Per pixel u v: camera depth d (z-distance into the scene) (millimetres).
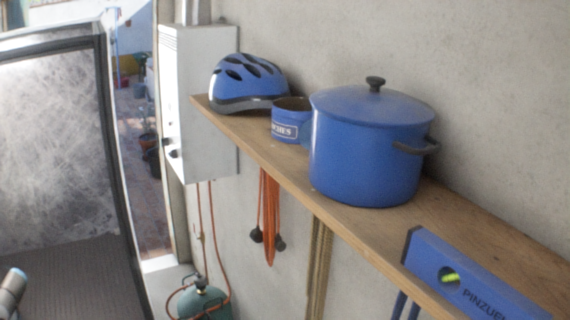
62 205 1626
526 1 432
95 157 1636
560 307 360
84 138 1574
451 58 581
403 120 509
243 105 895
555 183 454
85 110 1528
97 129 1592
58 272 1497
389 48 701
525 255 459
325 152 564
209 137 1389
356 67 798
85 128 1559
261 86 882
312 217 893
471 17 525
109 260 1631
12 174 1429
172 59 1257
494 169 549
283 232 1270
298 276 1236
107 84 737
